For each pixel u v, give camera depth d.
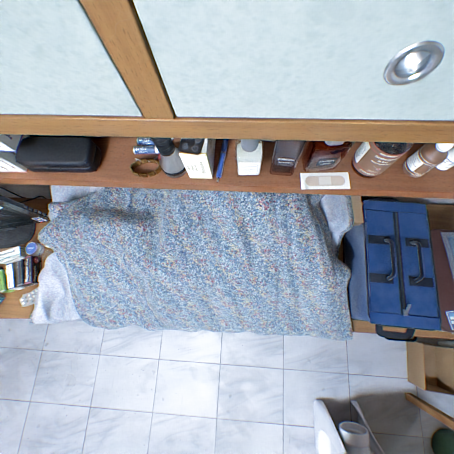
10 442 1.506
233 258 0.735
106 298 0.885
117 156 0.471
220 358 1.575
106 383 1.567
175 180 0.452
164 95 0.196
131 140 0.479
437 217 0.993
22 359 1.630
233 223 0.695
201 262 0.769
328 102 0.195
